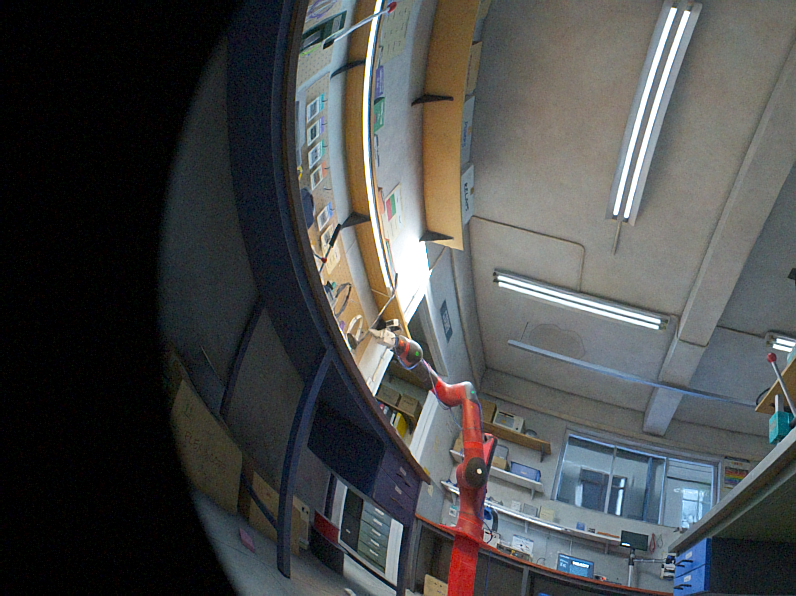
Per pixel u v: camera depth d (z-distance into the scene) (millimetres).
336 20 315
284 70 189
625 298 3351
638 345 3735
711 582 1101
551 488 3542
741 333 3554
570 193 2702
